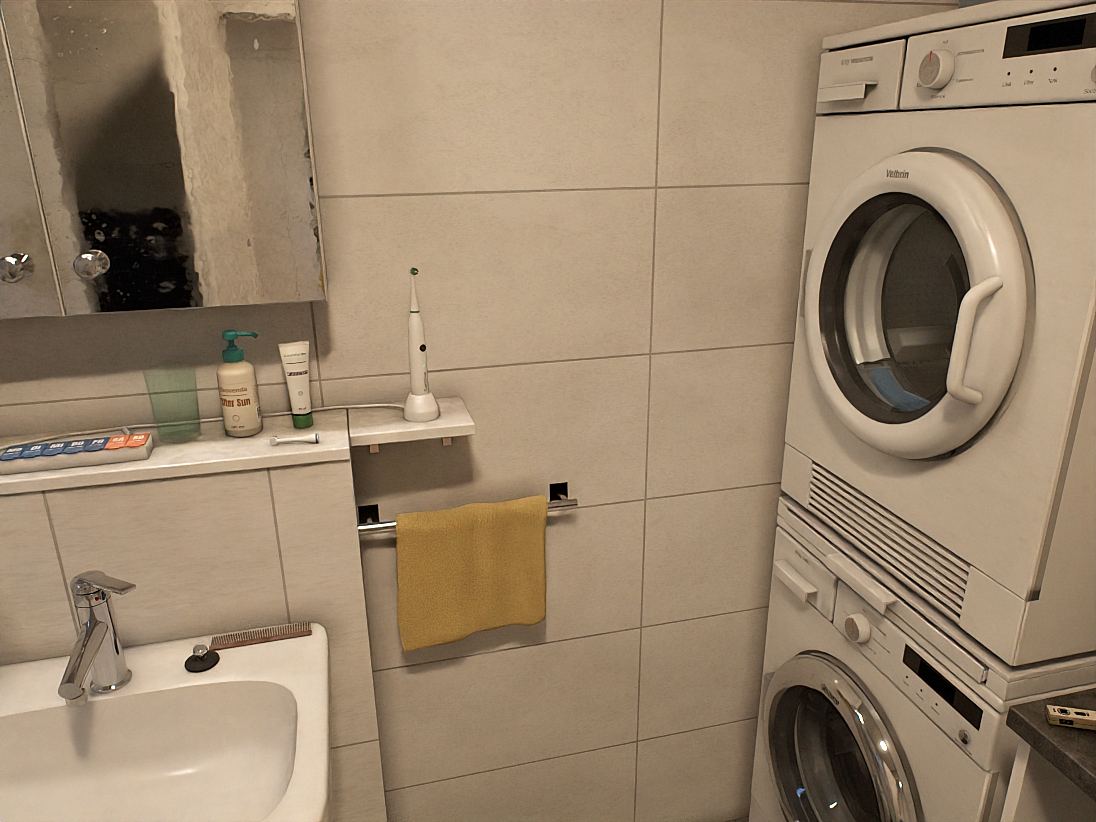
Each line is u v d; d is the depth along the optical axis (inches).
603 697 67.98
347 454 47.08
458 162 50.95
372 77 48.13
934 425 43.31
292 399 49.63
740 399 61.87
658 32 51.46
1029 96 37.52
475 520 56.50
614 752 70.28
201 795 43.28
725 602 67.97
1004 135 39.30
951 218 40.76
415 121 49.53
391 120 49.17
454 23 48.30
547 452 59.17
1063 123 36.10
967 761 45.92
